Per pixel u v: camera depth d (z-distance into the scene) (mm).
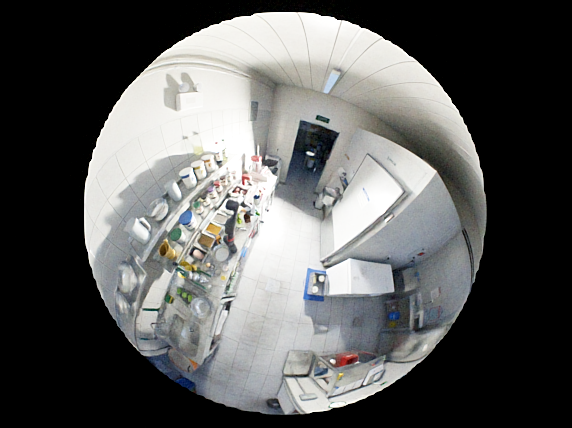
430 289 761
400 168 785
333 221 2187
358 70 353
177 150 608
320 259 2220
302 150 5861
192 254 1042
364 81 491
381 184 1018
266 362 808
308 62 499
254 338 1099
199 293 808
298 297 1698
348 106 1602
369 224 1111
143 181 390
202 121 708
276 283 1910
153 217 434
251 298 1556
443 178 915
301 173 4476
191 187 753
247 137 1694
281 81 1327
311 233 2665
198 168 759
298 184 3896
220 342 899
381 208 955
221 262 1091
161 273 622
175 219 808
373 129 1773
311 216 3023
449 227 528
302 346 1085
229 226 855
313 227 2793
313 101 1738
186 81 272
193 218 849
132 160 245
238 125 1293
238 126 1306
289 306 1571
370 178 1251
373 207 1107
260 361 807
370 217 1125
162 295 571
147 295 375
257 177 2110
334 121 1973
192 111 538
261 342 1070
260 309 1461
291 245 2371
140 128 197
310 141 5491
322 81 944
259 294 1629
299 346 1084
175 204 627
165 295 600
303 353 951
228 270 1056
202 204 1068
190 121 583
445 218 510
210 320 663
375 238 1121
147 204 468
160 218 490
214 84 528
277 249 2255
